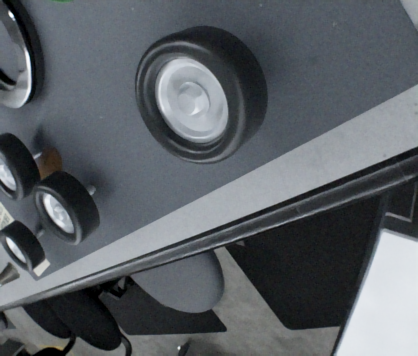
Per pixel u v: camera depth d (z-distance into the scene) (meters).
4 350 5.605
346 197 0.189
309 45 0.157
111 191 0.299
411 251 0.189
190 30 0.146
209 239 0.266
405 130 0.154
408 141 0.156
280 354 1.666
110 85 0.238
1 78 0.298
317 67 0.160
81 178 0.315
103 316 1.383
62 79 0.262
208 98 0.155
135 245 0.325
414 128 0.151
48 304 1.743
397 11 0.131
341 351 0.260
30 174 0.295
